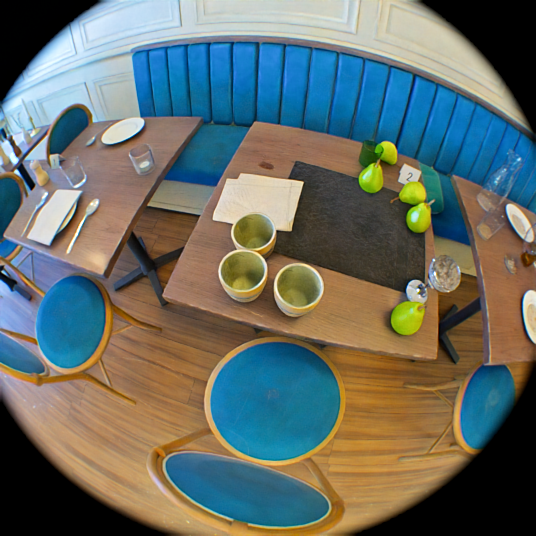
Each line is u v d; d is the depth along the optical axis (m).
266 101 1.197
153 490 0.774
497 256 0.598
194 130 0.898
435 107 0.943
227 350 1.193
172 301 0.556
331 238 0.622
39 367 0.507
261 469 0.443
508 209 0.693
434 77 0.831
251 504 0.278
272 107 1.217
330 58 0.943
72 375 0.608
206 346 1.201
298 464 0.890
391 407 1.010
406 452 0.863
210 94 1.238
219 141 1.275
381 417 0.988
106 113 1.567
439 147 1.093
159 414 1.008
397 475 0.795
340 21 0.824
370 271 0.575
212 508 0.248
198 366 1.147
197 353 1.181
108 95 1.429
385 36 0.812
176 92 1.237
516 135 0.796
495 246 0.618
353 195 0.699
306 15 0.842
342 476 0.837
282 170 0.753
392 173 0.765
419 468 0.793
